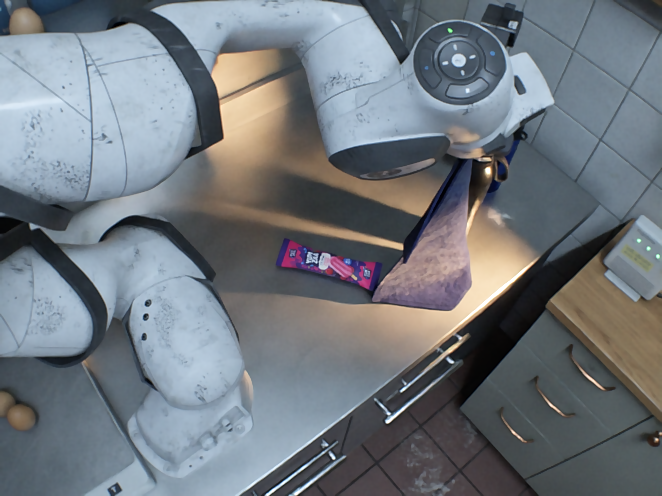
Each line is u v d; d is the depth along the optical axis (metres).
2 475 0.722
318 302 0.987
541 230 1.103
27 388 0.804
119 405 0.859
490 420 1.541
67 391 0.807
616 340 0.963
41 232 0.443
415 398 1.159
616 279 1.032
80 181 0.299
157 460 0.803
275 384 0.896
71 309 0.440
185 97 0.322
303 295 0.994
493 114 0.407
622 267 1.010
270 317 0.966
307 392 0.890
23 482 0.720
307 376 0.906
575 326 0.983
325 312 0.976
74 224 1.061
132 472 0.749
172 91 0.315
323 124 0.460
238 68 1.124
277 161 1.177
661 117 0.957
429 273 0.958
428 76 0.382
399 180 1.161
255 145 1.202
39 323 0.417
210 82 0.332
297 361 0.921
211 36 0.354
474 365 1.878
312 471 1.332
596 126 1.104
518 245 1.078
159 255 0.569
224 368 0.529
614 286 1.032
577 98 1.108
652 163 1.029
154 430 0.769
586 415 1.130
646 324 0.984
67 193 0.303
